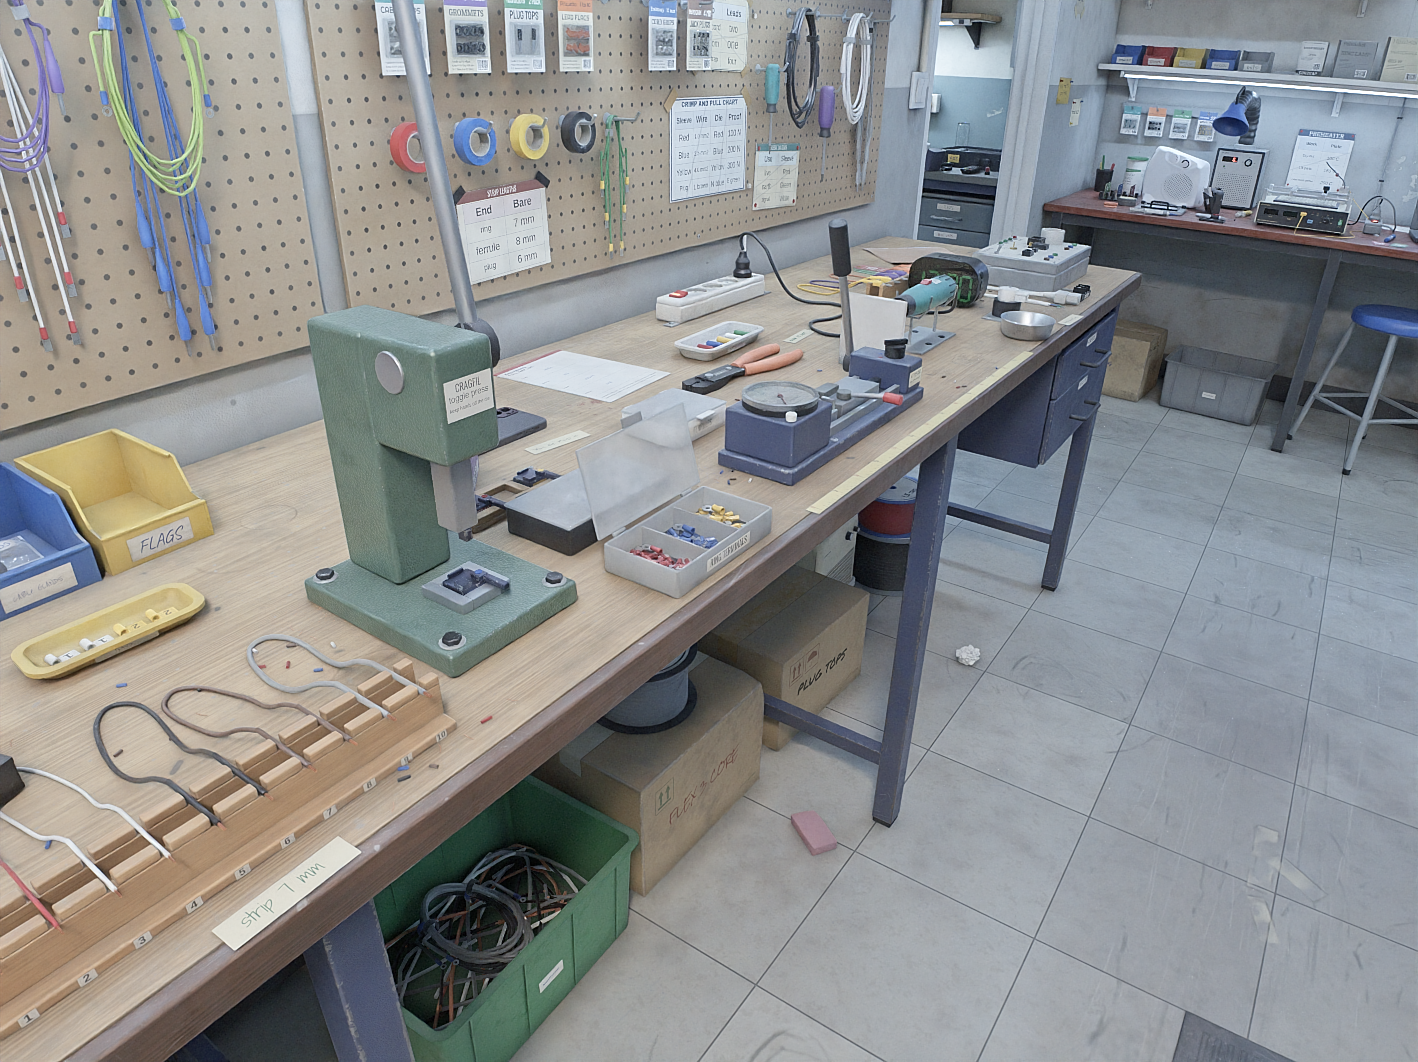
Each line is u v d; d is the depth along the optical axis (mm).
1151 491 3013
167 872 490
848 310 1215
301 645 719
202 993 460
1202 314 3911
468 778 597
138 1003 445
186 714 644
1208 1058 1279
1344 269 3544
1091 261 4092
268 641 727
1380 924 1486
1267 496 2999
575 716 675
